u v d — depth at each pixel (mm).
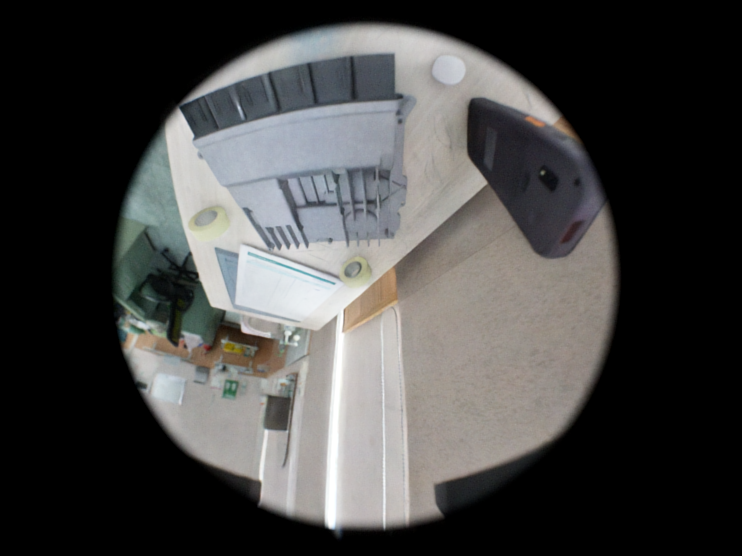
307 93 116
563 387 128
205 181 208
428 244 368
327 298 478
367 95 118
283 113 125
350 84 112
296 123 134
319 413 594
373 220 237
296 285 413
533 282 184
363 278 312
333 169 171
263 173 169
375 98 119
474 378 210
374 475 316
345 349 625
